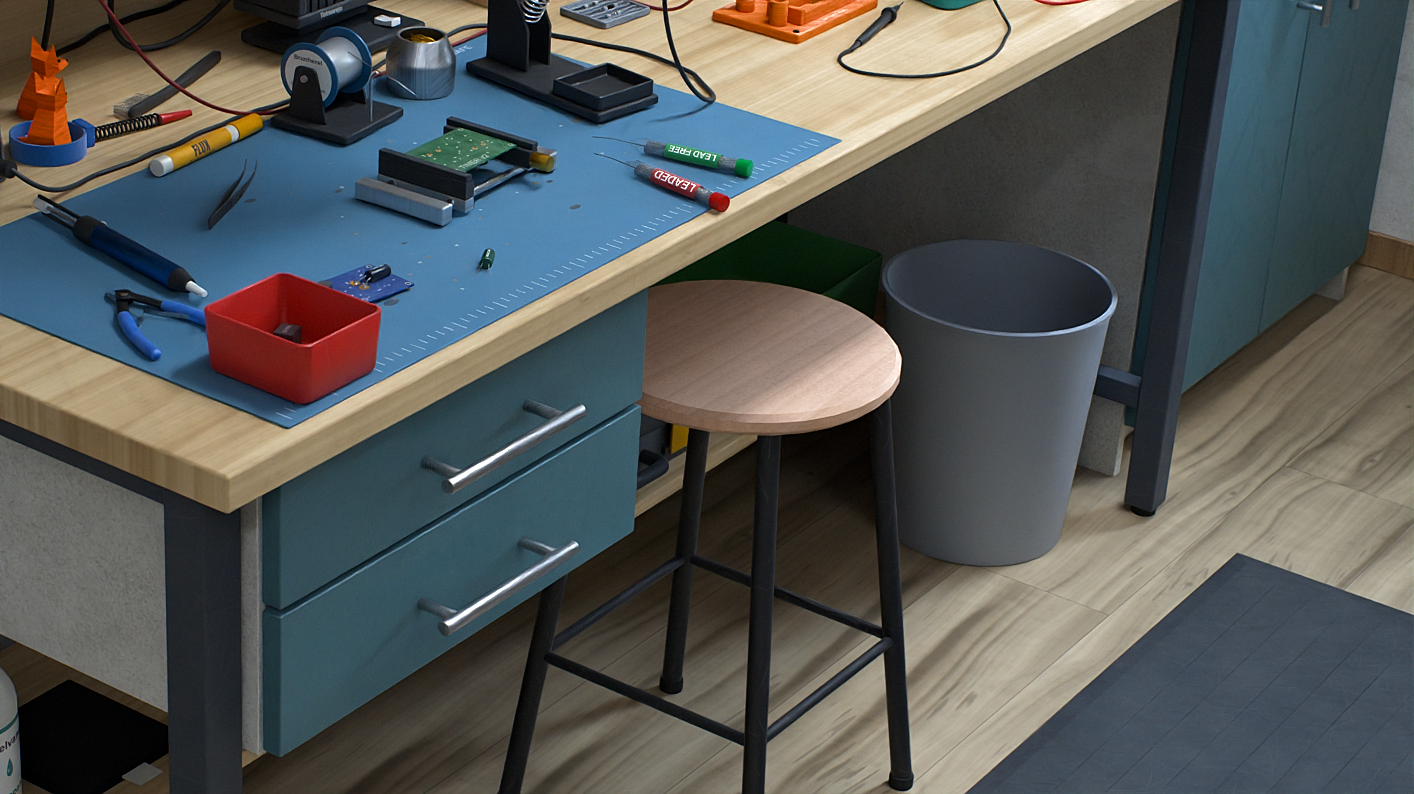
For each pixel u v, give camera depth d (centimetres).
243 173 248.6
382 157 247.4
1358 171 418.2
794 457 380.5
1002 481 351.8
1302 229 406.1
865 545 361.1
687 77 265.5
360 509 221.3
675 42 286.0
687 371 281.8
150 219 240.6
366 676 228.8
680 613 322.3
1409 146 437.2
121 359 217.8
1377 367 415.2
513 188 250.9
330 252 237.0
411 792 308.6
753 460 379.0
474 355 224.1
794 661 336.3
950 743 323.1
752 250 380.5
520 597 244.3
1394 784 320.4
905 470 356.8
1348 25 396.7
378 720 320.3
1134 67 358.8
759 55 284.2
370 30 279.1
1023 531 356.7
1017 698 332.2
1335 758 324.2
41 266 231.3
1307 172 400.8
